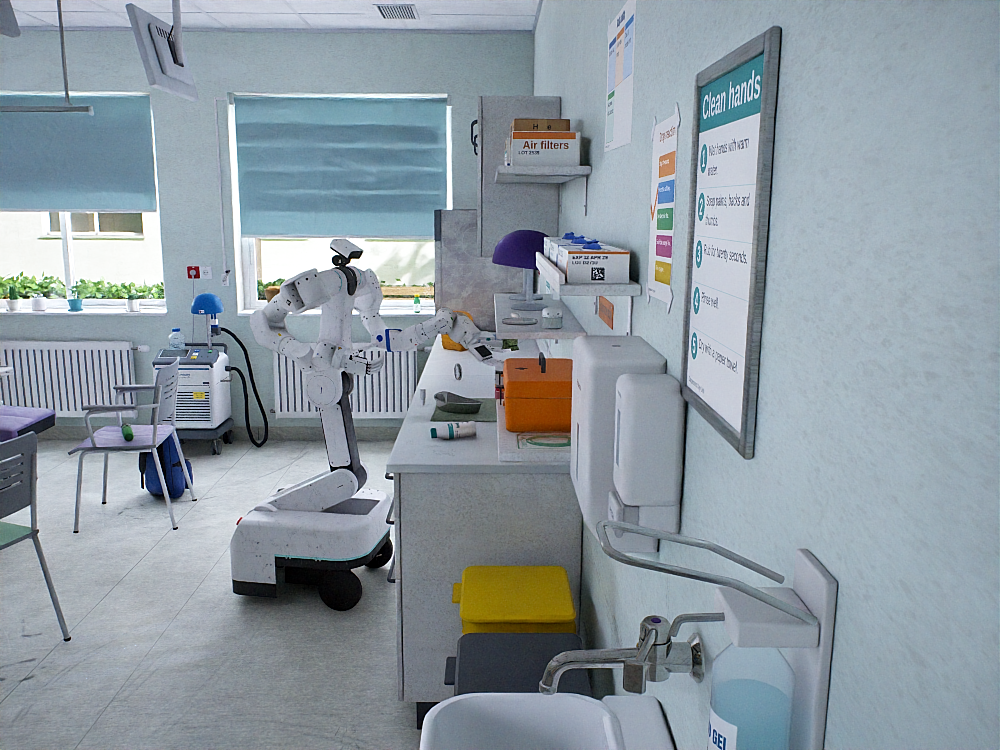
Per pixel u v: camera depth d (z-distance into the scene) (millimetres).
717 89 1113
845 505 726
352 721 2889
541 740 1486
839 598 738
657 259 1534
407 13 5291
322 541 3596
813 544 797
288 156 5999
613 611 2059
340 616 3625
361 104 5937
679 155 1364
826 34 771
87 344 6108
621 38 1962
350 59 5824
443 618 2766
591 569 2498
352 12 5279
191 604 3726
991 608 515
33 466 3247
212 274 6097
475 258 5378
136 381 6242
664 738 1377
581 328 2687
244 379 6024
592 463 1478
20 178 6009
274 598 3787
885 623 652
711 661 1158
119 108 5928
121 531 4549
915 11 610
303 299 3406
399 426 6326
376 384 6182
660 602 1500
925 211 595
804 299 822
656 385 1298
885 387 654
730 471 1070
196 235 6043
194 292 6121
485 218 3701
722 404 1084
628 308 1817
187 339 6186
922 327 598
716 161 1117
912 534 611
